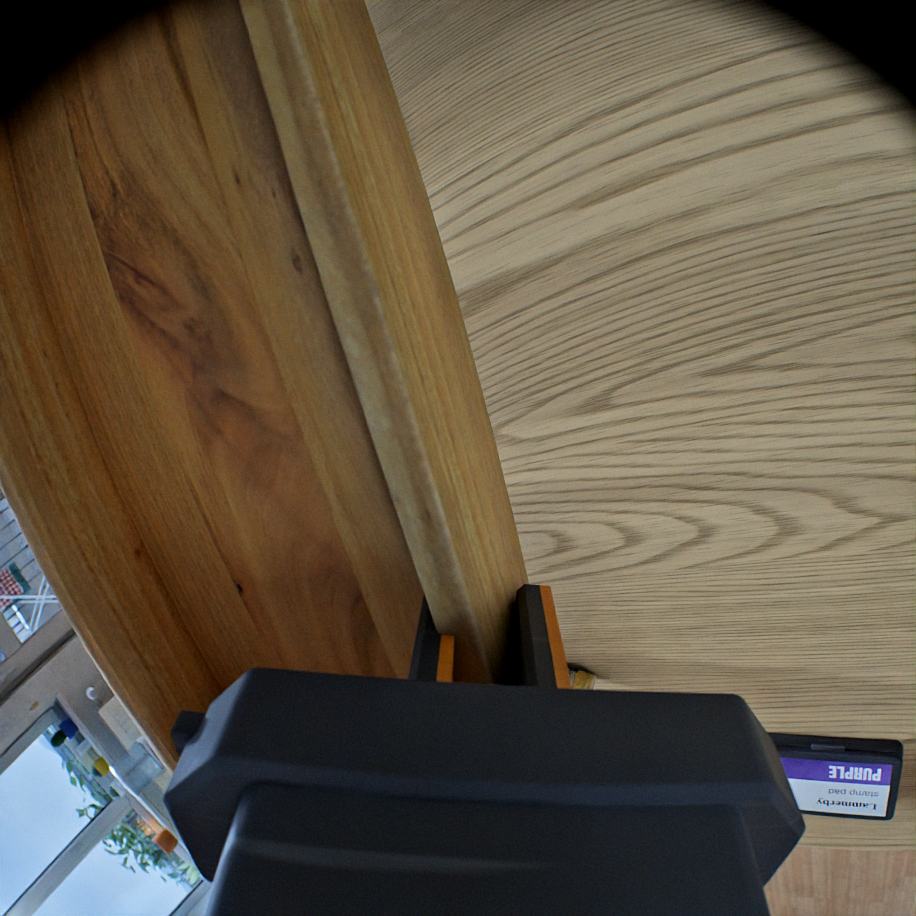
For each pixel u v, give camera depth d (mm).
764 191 174
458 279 280
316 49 74
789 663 308
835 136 140
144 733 214
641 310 241
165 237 137
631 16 145
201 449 178
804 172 159
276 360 154
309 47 72
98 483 189
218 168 122
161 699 216
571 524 341
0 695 2199
